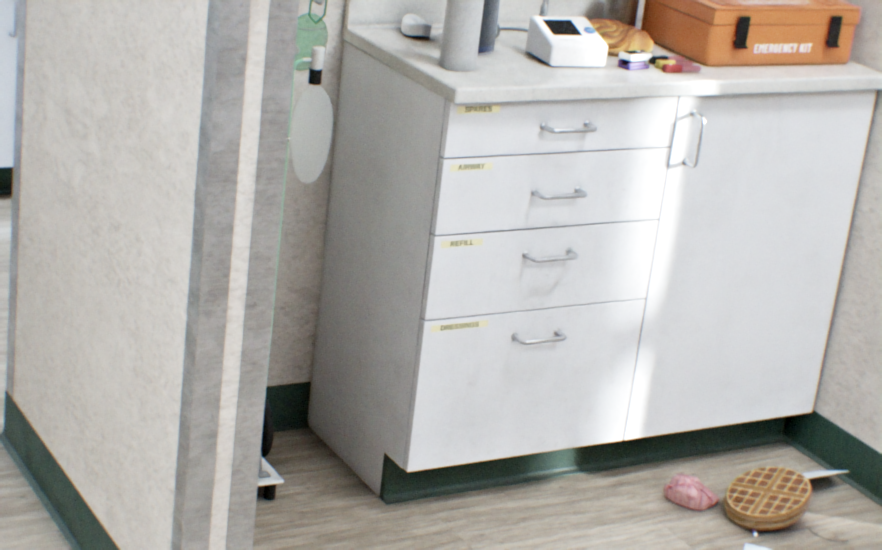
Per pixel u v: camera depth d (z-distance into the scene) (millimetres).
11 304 3577
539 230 3463
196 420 2773
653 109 3494
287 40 2618
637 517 3669
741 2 3656
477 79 3307
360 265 3621
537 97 3319
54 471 3403
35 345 3461
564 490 3747
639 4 3916
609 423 3732
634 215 3565
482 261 3422
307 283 3777
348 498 3605
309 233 3736
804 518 3751
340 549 3408
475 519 3582
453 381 3491
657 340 3715
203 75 2622
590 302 3590
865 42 3803
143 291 2915
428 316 3406
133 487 3029
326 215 3741
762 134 3655
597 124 3440
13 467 3568
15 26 4829
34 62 3332
